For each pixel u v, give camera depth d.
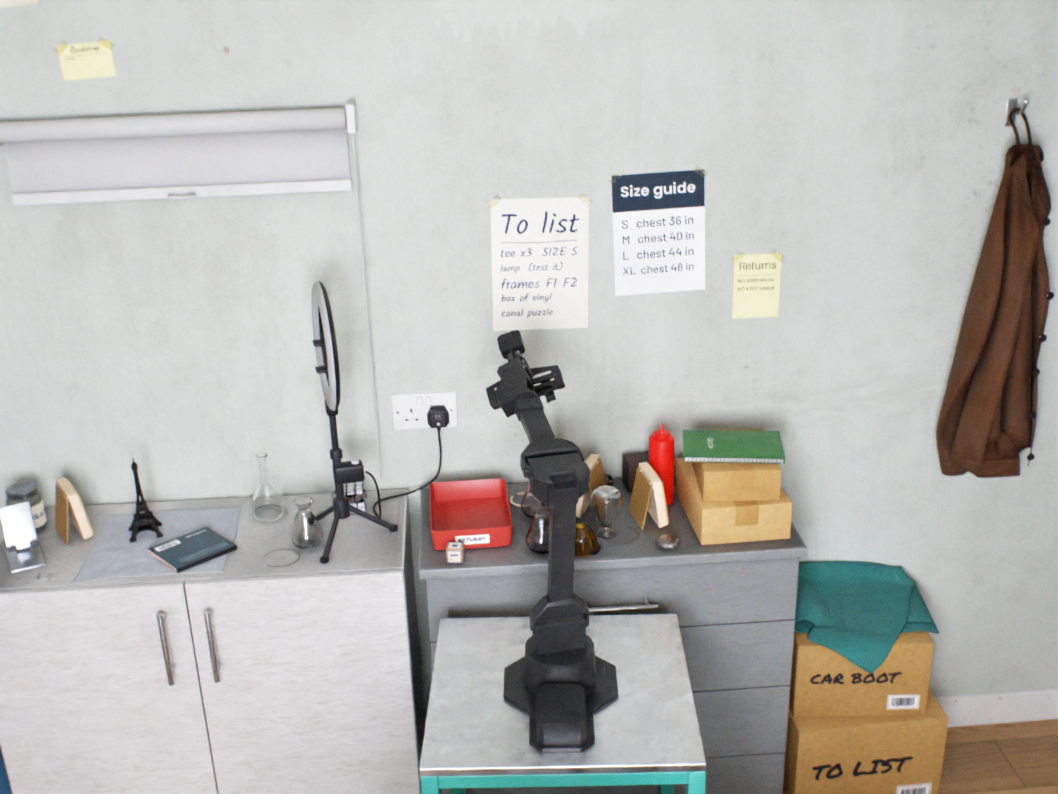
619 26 2.481
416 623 2.908
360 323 2.684
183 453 2.771
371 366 2.669
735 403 2.825
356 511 2.589
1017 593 3.090
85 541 2.619
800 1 2.488
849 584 2.977
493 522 2.654
